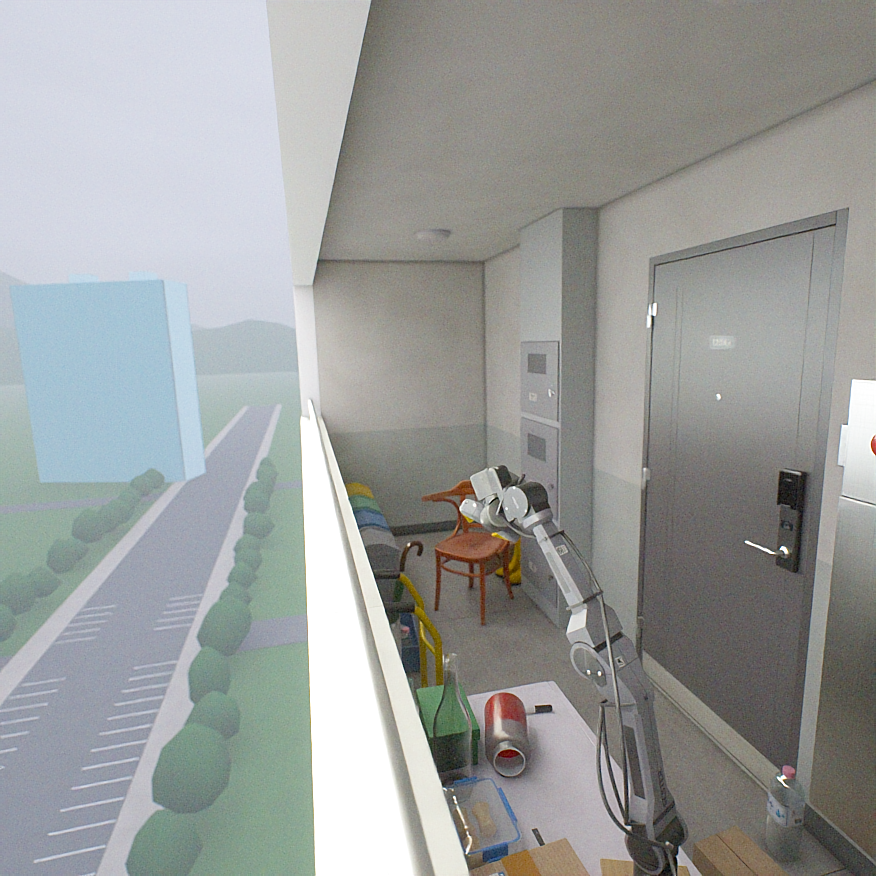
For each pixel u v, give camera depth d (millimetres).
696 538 2444
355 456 4892
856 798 1572
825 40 1349
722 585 2308
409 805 538
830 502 1798
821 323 1790
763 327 2014
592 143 2016
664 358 2573
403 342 4837
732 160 2095
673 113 1765
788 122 1852
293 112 1199
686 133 1942
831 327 1753
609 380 3038
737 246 2106
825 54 1417
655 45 1350
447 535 5096
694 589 2480
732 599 2258
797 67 1482
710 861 1709
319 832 685
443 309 4878
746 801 2103
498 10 1190
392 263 4707
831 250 1739
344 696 949
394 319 4786
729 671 2302
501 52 1363
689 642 2539
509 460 4624
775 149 1908
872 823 1531
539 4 1172
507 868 861
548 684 1466
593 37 1307
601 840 1006
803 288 1844
